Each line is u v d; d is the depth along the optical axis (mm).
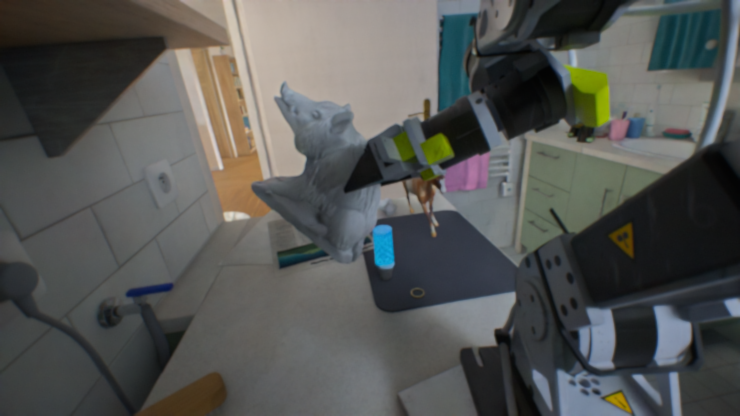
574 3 196
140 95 547
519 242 2115
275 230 750
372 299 481
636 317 173
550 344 195
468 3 1623
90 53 321
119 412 407
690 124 1405
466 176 1905
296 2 1421
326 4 1429
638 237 124
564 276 174
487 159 1875
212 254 665
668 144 1399
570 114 264
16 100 326
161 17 252
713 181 95
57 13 218
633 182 1242
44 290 319
